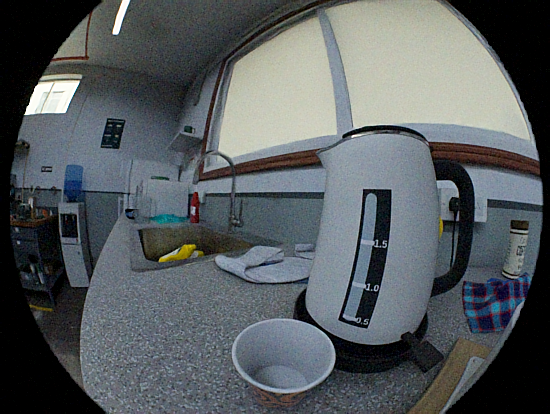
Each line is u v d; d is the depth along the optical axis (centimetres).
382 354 7.9
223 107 110.7
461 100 19.3
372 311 9.0
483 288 7.7
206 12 65.4
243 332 8.1
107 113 104.1
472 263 19.0
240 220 66.2
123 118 125.7
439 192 28.2
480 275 12.8
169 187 96.7
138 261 25.4
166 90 163.0
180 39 92.8
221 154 63.4
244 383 7.2
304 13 55.4
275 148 67.3
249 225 76.0
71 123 60.4
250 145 86.9
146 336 9.1
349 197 12.2
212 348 10.8
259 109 83.7
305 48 62.9
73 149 73.8
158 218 82.6
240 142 93.2
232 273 29.8
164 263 28.1
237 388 6.6
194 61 136.9
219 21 81.7
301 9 53.8
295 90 67.7
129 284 16.8
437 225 8.9
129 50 72.1
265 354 9.1
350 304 10.2
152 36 70.7
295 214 59.8
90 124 87.3
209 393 5.4
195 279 24.8
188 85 185.5
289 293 23.6
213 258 35.9
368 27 35.2
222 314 16.7
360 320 9.3
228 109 106.4
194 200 89.8
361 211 11.1
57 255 53.2
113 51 56.2
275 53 77.7
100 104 90.6
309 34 60.3
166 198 95.4
